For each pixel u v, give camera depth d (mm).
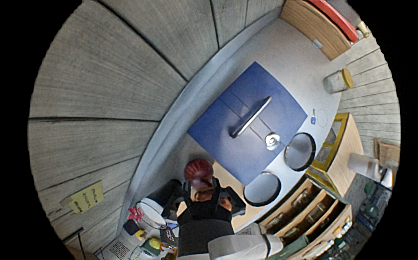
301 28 189
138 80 108
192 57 161
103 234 170
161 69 129
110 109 93
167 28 78
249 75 179
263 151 185
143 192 335
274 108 177
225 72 268
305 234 445
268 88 176
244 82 181
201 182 223
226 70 267
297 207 916
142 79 113
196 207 144
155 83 140
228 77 268
